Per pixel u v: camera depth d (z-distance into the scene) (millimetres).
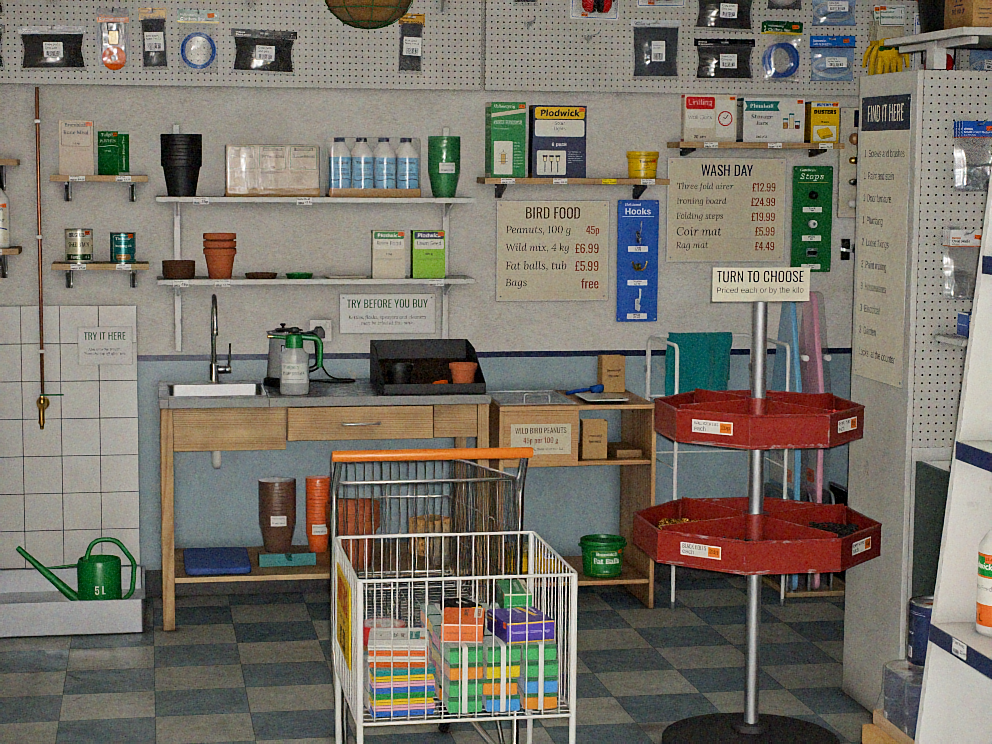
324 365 7758
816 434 5430
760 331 5644
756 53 7916
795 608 7618
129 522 7679
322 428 7182
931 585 5764
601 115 7848
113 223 7544
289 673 6599
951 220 5809
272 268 7676
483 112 7759
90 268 7372
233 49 7533
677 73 7865
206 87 7550
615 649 6957
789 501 6032
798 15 7930
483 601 5139
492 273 7840
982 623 3535
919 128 5758
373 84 7647
